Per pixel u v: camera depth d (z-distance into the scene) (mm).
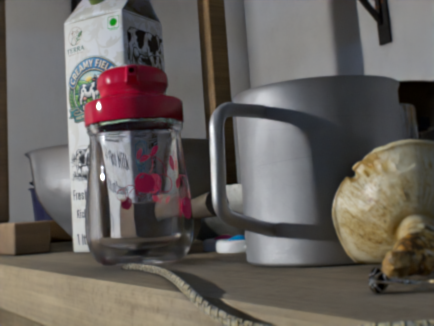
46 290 372
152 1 1232
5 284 452
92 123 371
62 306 347
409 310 170
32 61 1091
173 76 1227
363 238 266
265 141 320
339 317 167
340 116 307
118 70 374
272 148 317
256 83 1299
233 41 1314
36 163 718
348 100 309
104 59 570
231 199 530
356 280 242
